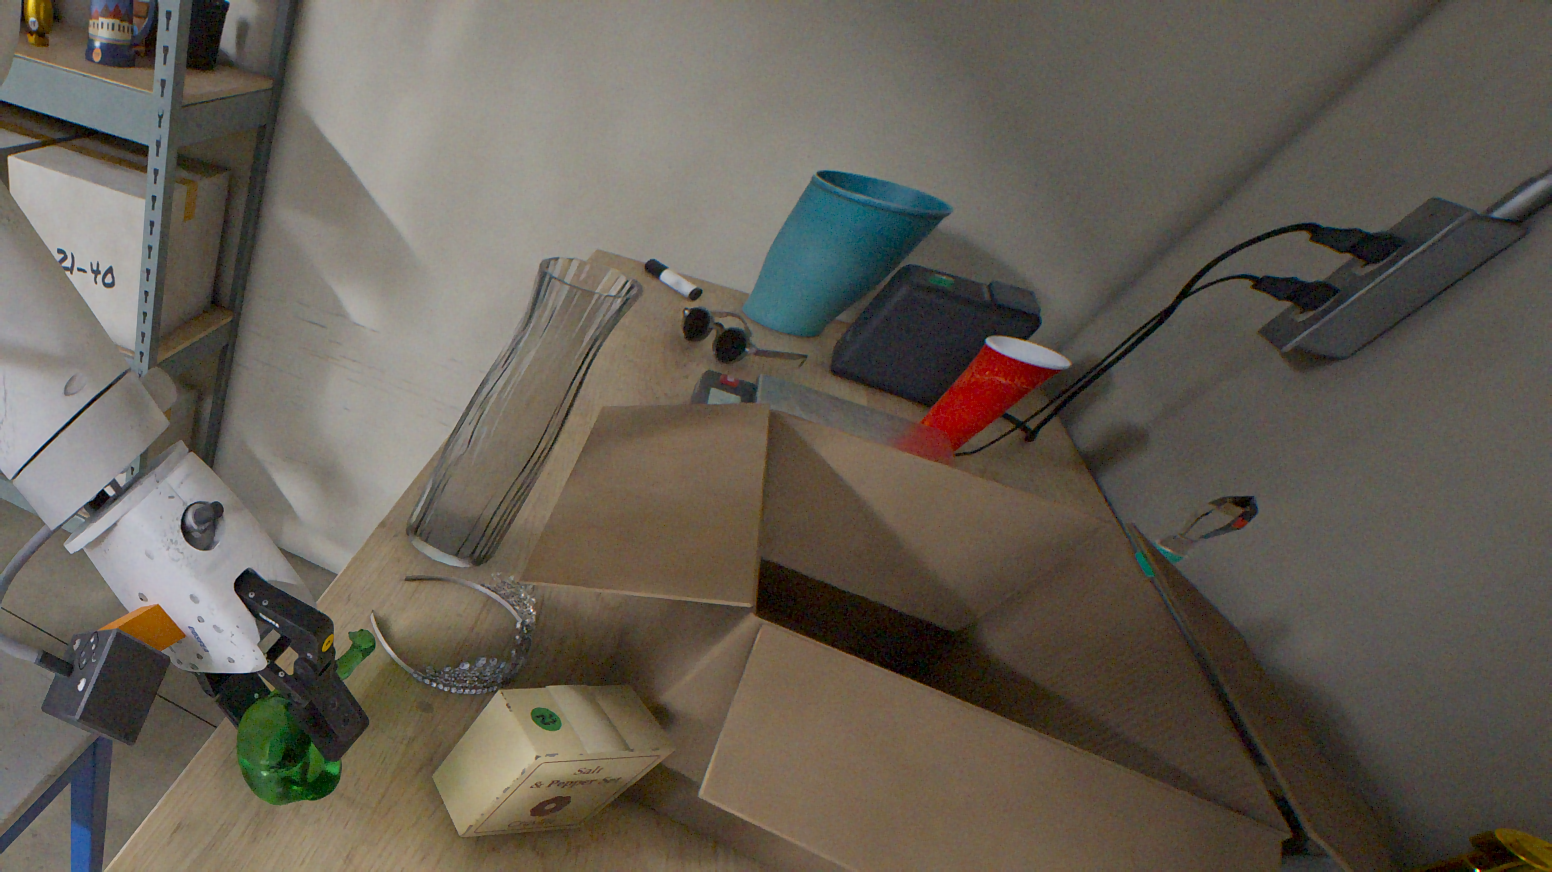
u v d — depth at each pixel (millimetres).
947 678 501
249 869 376
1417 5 766
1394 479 558
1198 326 826
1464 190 628
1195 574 667
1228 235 860
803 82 1022
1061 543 458
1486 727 439
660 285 1121
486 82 1202
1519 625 450
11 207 256
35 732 453
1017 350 767
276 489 1960
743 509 395
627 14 1070
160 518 284
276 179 1468
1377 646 511
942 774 296
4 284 252
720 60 1050
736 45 1033
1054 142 942
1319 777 337
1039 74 916
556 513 435
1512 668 443
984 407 766
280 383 1753
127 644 297
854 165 1046
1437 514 520
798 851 399
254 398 1817
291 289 1594
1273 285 650
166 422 296
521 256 1330
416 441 1663
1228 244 852
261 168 1443
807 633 564
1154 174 917
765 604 575
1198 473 722
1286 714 377
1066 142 937
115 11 1180
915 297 862
